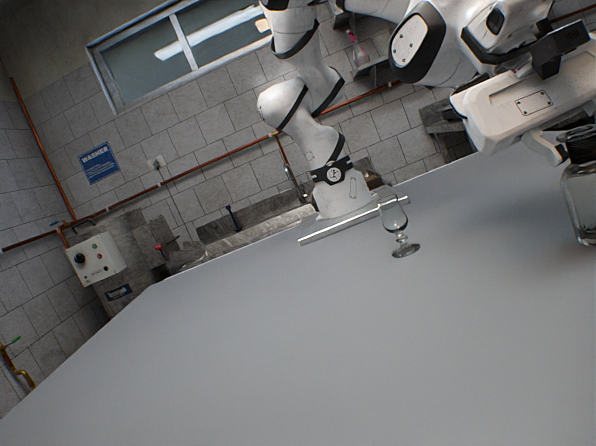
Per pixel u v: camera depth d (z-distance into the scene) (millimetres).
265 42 2431
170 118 2473
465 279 477
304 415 355
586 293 343
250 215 2539
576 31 347
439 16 476
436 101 2400
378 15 665
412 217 836
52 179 2556
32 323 1952
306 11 860
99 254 1923
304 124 1019
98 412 528
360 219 980
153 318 911
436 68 517
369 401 337
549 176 709
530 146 421
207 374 517
